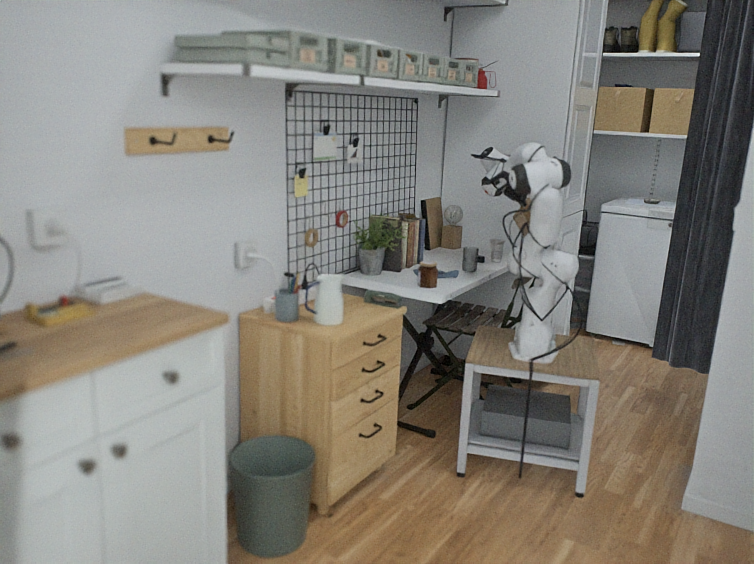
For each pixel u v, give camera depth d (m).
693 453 2.868
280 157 2.383
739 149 3.050
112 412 1.442
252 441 2.225
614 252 4.103
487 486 2.548
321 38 1.994
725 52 3.013
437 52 3.231
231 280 2.275
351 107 2.685
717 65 3.070
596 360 2.527
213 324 1.626
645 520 2.378
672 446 2.920
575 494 2.507
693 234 3.224
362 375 2.302
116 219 1.845
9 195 1.581
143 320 1.589
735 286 2.233
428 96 3.228
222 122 2.119
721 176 3.121
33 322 1.543
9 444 1.216
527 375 2.440
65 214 1.673
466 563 2.112
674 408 3.302
